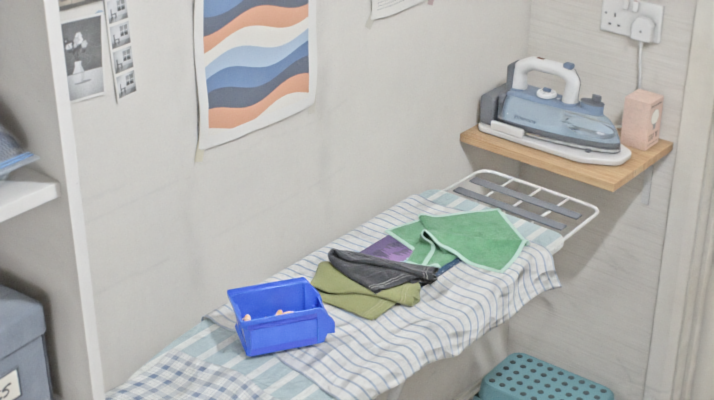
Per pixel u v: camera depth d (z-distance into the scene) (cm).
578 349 310.4
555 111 265.9
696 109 262.0
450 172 276.3
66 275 145.4
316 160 236.1
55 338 152.8
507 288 224.1
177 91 201.0
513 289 225.8
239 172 219.4
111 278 202.3
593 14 271.8
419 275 220.5
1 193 136.1
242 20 207.4
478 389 317.3
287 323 201.1
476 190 288.0
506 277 225.7
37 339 148.0
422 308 216.6
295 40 219.7
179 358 202.7
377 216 246.5
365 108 243.4
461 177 280.8
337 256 225.8
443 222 244.4
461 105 271.3
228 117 211.5
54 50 131.0
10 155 136.8
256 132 219.7
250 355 201.6
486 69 274.9
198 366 200.7
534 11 281.7
